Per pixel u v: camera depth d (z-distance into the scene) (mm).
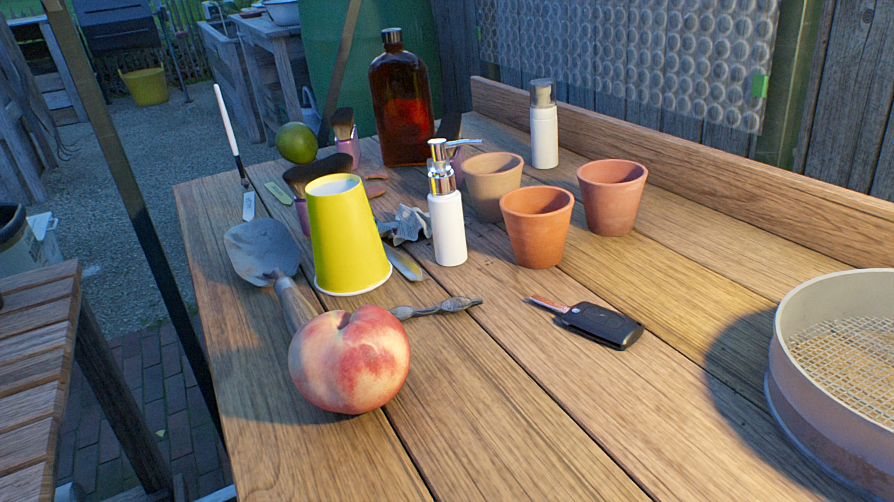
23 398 673
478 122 1151
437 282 652
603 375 488
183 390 1914
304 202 754
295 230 802
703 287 583
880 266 561
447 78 2900
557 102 962
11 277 950
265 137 4300
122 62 6205
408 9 2352
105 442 1743
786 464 394
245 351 570
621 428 436
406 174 944
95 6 5257
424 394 490
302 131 1002
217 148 4286
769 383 444
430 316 589
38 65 5752
